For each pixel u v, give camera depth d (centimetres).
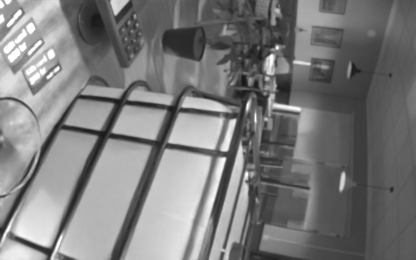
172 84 346.4
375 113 611.2
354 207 535.3
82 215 96.6
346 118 661.2
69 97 62.2
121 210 95.8
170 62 332.4
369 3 529.6
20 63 48.8
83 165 106.7
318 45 627.5
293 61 676.8
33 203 101.4
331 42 614.1
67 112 116.7
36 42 51.3
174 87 353.0
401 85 454.0
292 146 656.2
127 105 116.7
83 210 97.5
